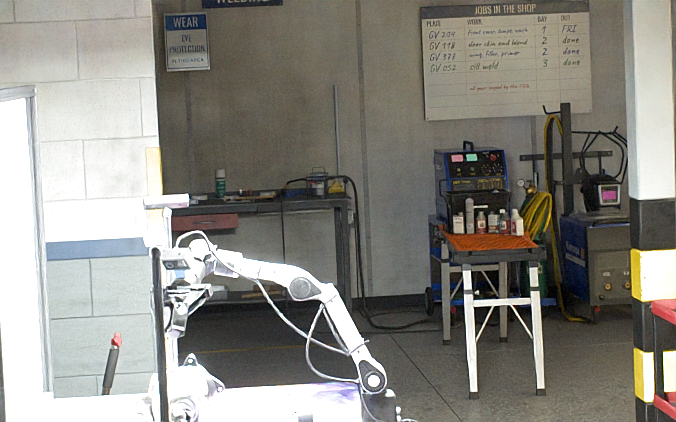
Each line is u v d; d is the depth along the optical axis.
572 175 11.736
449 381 9.583
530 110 12.384
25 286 4.551
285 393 4.818
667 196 6.732
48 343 4.844
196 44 12.123
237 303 12.340
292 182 12.307
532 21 12.333
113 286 6.498
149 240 3.766
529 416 8.583
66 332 6.495
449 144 12.393
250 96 12.228
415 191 12.398
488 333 11.135
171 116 12.186
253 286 11.986
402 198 12.393
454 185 11.398
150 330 6.525
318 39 12.241
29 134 4.791
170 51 12.110
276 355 10.674
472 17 12.289
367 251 12.397
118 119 6.449
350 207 12.362
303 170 12.307
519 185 11.491
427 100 12.307
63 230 6.463
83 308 6.494
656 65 6.685
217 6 12.116
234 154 12.251
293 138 12.282
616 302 11.183
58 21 6.400
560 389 9.220
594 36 12.431
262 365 10.353
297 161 12.298
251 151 12.260
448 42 12.287
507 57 12.337
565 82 12.392
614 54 12.456
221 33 12.172
